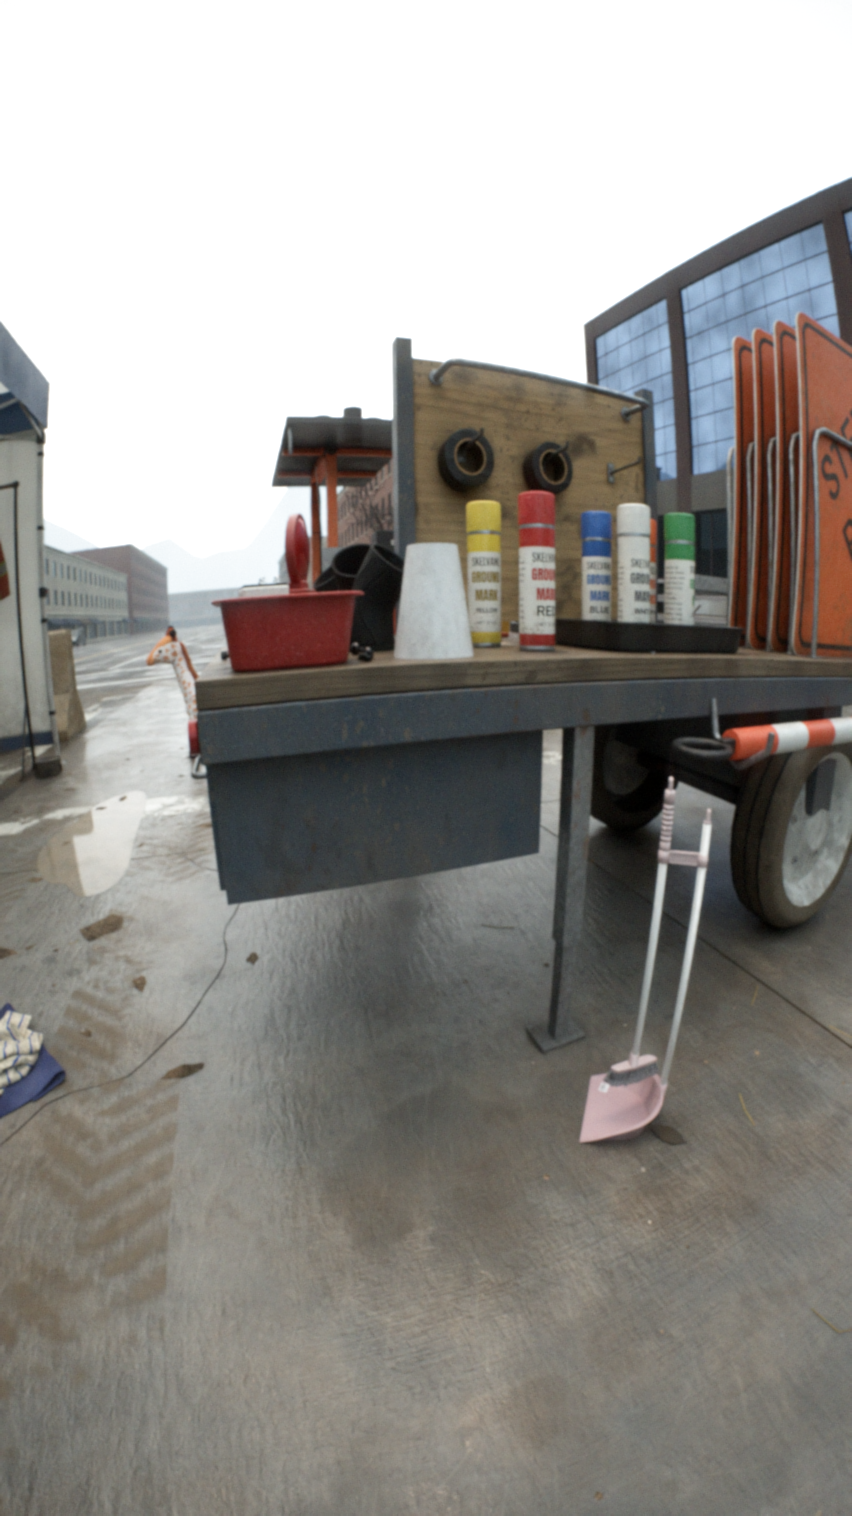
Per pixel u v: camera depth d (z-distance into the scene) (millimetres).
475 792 890
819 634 1160
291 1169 763
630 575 996
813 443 996
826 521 1080
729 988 1133
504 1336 515
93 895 1601
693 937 739
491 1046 1039
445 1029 1092
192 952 1340
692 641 1014
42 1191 636
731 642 1052
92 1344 441
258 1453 366
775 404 1113
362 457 3317
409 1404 437
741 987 1130
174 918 1498
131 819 2271
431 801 868
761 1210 616
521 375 1101
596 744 1893
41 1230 572
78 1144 741
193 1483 317
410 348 1096
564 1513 306
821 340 947
